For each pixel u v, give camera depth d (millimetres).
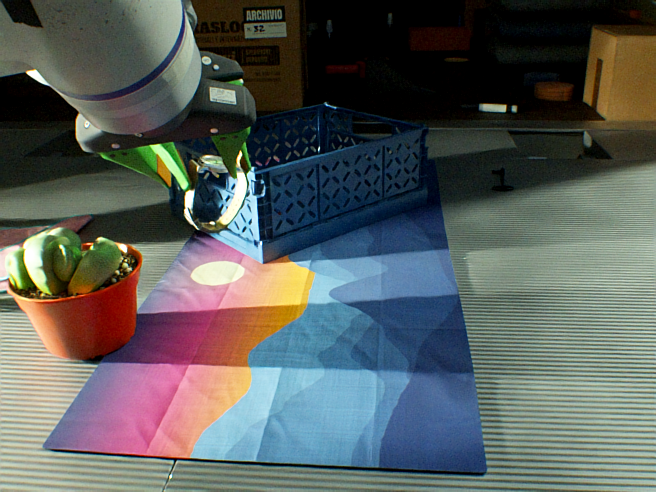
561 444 563
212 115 496
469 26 2994
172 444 570
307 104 1809
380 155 982
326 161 915
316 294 813
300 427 588
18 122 1708
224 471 544
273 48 1680
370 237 967
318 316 765
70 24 331
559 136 1575
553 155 1595
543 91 1791
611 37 1545
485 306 782
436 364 672
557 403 614
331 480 532
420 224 1008
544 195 1120
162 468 548
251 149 1133
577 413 600
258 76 1710
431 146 1406
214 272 875
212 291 826
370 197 995
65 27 332
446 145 1411
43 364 691
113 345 698
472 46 2780
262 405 616
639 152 1339
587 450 555
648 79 1529
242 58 1692
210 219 986
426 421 591
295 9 1641
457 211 1062
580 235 964
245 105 509
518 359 681
